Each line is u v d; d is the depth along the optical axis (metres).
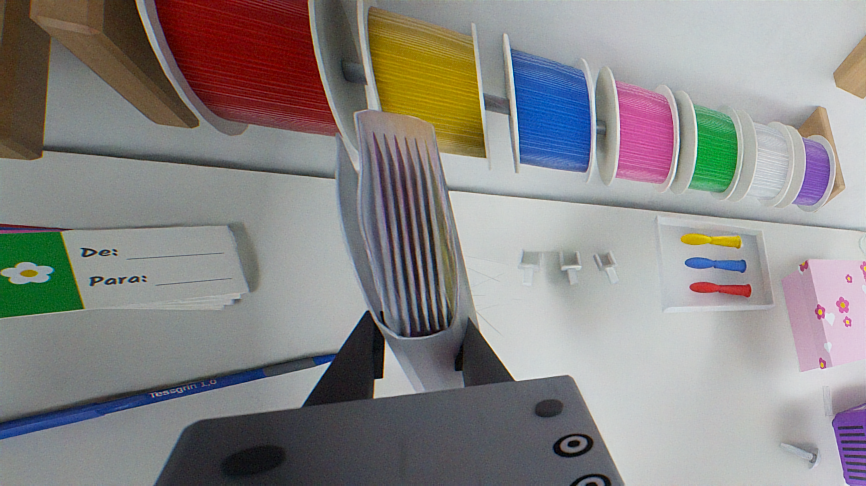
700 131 0.287
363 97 0.216
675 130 0.271
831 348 0.538
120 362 0.247
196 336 0.267
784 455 0.545
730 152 0.306
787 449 0.541
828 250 0.716
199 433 0.068
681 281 0.507
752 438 0.519
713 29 0.290
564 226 0.436
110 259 0.249
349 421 0.079
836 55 0.342
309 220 0.314
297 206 0.312
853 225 0.786
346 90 0.191
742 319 0.557
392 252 0.144
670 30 0.283
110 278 0.248
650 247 0.495
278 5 0.161
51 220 0.244
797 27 0.305
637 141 0.260
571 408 0.103
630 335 0.452
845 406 0.644
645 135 0.262
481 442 0.085
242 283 0.280
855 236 0.780
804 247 0.677
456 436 0.084
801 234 0.680
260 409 0.276
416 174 0.179
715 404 0.498
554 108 0.226
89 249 0.246
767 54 0.324
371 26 0.179
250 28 0.156
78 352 0.239
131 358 0.250
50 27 0.129
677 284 0.502
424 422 0.084
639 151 0.264
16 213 0.238
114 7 0.140
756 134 0.323
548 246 0.420
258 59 0.159
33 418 0.222
